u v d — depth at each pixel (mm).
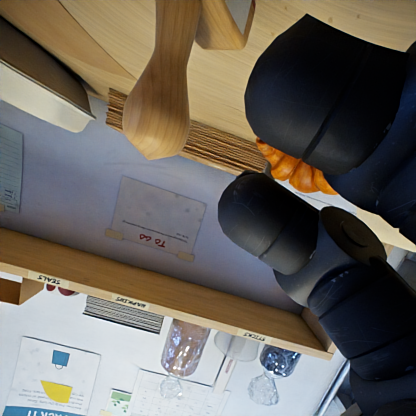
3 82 395
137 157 611
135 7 186
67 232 660
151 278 647
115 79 358
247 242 85
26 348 757
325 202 501
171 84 118
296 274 88
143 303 534
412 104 60
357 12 129
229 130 414
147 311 574
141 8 183
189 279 709
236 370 806
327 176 78
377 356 72
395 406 67
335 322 79
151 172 622
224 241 679
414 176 61
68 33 288
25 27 356
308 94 62
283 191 82
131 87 364
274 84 64
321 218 81
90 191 631
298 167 334
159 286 619
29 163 609
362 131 64
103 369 790
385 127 63
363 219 228
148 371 797
